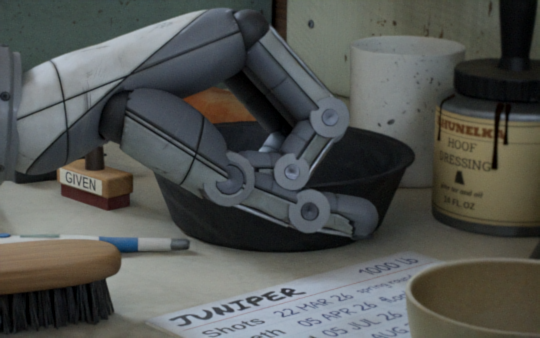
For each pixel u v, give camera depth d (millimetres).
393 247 967
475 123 977
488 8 1225
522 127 967
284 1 1497
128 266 929
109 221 1021
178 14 1447
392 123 1089
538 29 1181
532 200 979
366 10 1358
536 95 974
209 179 636
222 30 637
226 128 1076
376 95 1090
